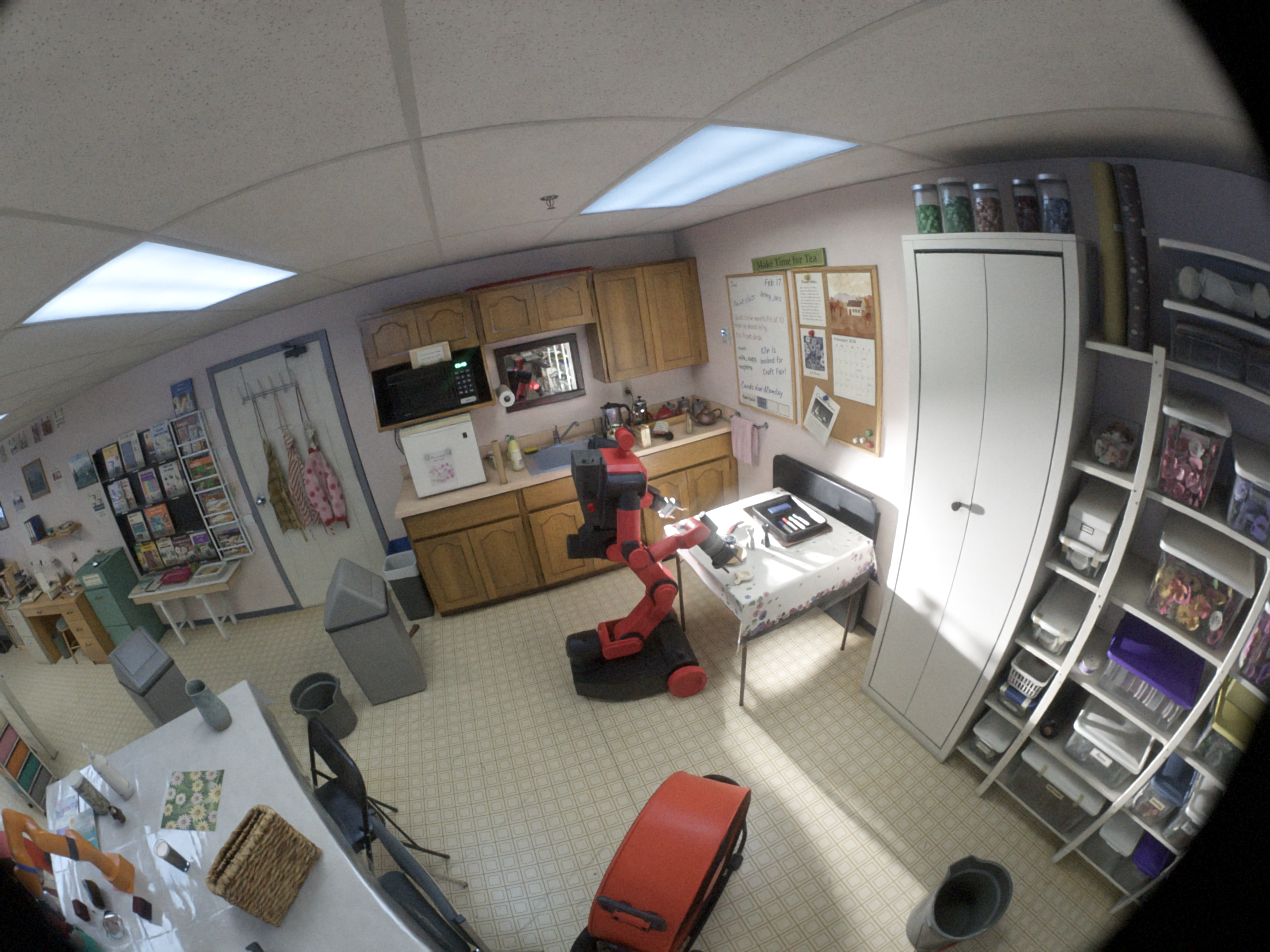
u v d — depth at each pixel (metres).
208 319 1.882
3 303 0.328
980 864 0.556
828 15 0.371
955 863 0.616
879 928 0.626
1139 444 0.648
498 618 2.929
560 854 1.297
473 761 1.812
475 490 2.785
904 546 1.465
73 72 0.107
